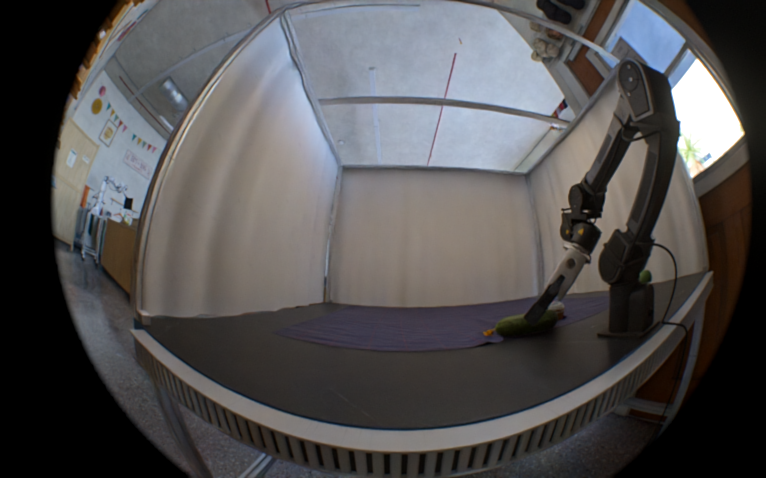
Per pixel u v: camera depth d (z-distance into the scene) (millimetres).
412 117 3831
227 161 405
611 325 195
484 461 68
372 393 166
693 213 219
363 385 184
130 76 1228
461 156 4993
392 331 490
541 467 196
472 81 2946
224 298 356
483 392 155
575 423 70
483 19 1916
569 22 707
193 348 139
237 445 249
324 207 1153
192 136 272
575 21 691
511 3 1308
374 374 219
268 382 143
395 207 1319
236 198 439
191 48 1640
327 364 235
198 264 298
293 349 268
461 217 1305
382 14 1960
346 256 1204
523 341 310
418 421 114
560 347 227
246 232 475
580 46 738
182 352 114
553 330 329
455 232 1276
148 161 2911
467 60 2584
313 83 2981
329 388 165
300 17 1630
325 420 105
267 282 568
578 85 867
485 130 4049
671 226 323
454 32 2171
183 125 223
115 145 1619
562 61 948
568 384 118
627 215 553
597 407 72
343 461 68
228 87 350
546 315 340
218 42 1574
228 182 417
